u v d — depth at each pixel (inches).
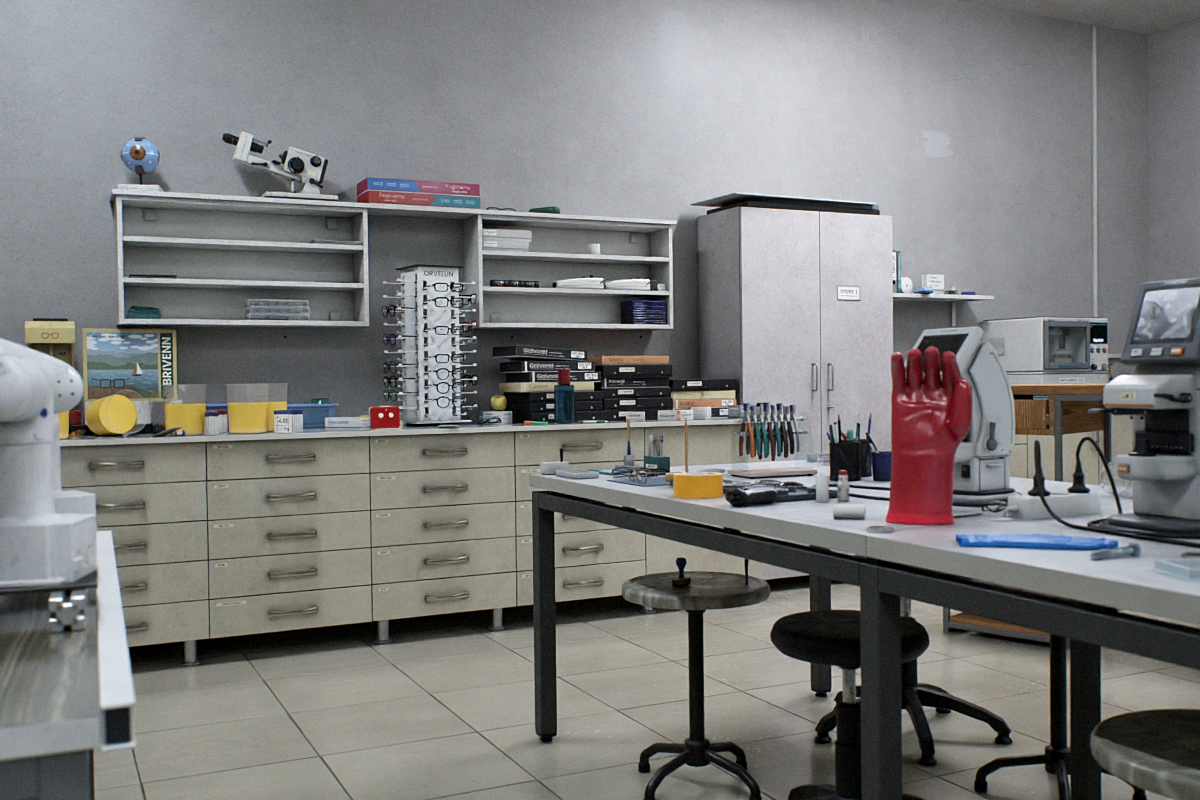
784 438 122.34
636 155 220.64
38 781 39.74
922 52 251.16
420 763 121.95
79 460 157.09
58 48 176.62
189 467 163.34
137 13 181.49
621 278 219.28
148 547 161.09
